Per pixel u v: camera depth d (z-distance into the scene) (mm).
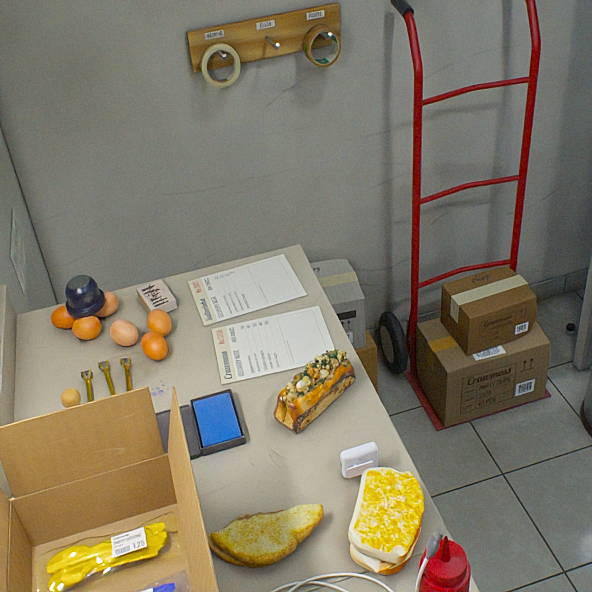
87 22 1865
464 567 782
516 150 2439
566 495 2147
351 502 1077
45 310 1499
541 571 1974
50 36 1858
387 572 979
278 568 1006
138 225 2198
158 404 1266
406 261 2554
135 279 2291
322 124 2194
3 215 1699
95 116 1994
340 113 2192
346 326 2279
